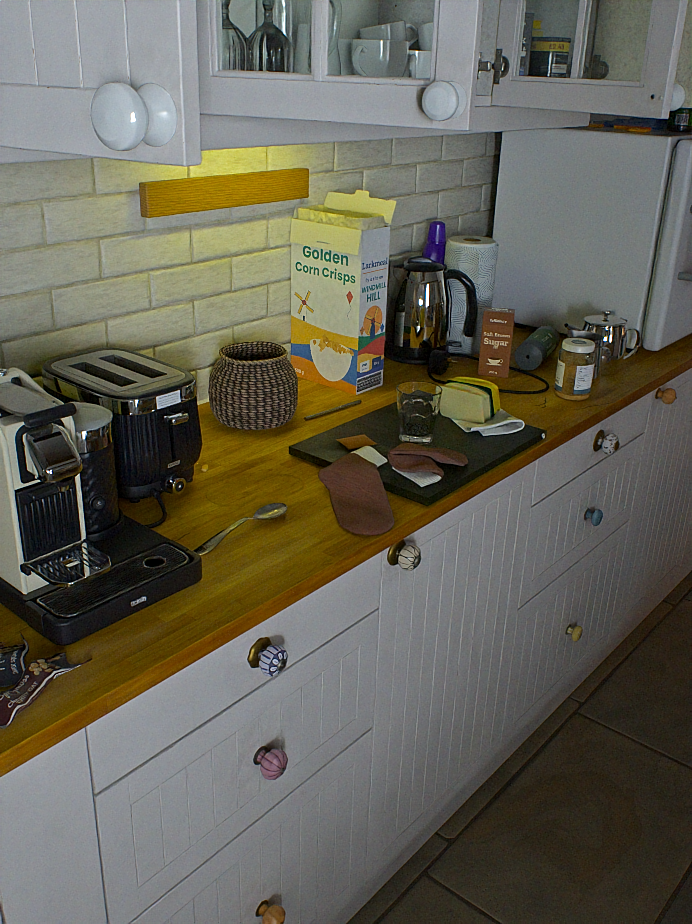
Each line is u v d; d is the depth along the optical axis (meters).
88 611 1.043
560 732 2.280
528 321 2.311
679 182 1.967
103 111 0.575
